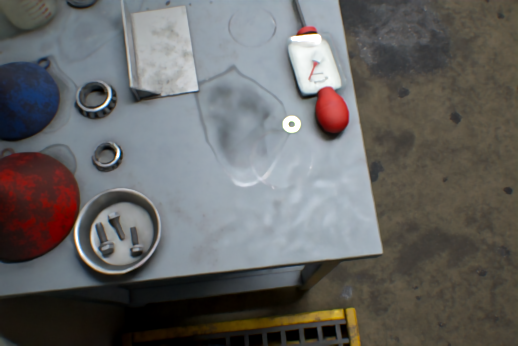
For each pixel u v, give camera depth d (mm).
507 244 1575
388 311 1517
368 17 1821
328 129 699
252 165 711
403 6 1834
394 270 1553
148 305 1527
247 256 673
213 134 726
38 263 672
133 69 728
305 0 792
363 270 1554
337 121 687
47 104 718
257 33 774
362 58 1772
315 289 1538
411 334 1498
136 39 769
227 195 699
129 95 745
